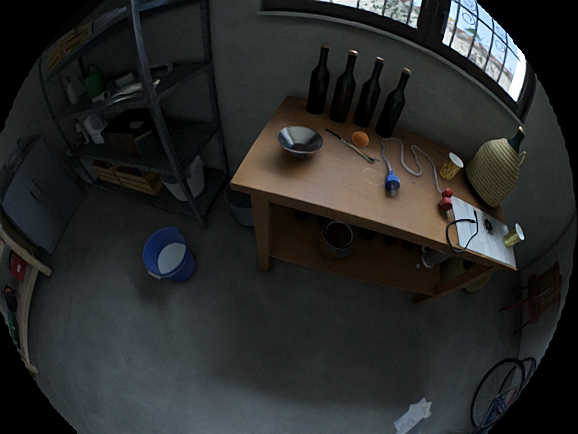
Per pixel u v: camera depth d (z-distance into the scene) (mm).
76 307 929
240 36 651
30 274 721
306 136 618
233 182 554
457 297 1156
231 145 1269
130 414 616
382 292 1197
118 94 602
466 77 457
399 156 673
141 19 479
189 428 670
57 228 1149
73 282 1024
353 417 767
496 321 988
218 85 906
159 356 904
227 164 1421
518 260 1133
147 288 1118
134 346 903
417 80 602
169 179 1318
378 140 711
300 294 1183
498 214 581
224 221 1411
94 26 245
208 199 1354
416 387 831
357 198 549
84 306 954
